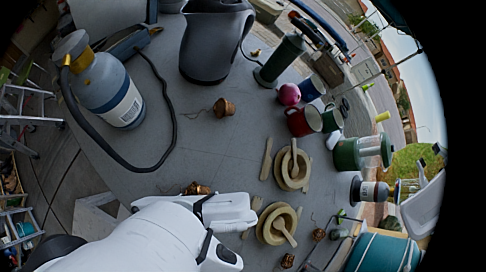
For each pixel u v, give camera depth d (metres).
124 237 0.066
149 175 0.285
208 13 0.142
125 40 0.235
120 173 0.272
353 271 0.151
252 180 0.326
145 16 0.216
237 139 0.333
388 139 0.180
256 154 0.337
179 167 0.300
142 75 0.310
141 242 0.067
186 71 0.294
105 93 0.141
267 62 0.311
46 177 0.710
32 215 0.513
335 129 0.343
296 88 0.310
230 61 0.272
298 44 0.204
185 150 0.307
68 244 0.066
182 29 0.356
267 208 0.312
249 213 0.162
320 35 1.125
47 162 0.734
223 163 0.319
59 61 0.061
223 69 0.287
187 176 0.300
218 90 0.342
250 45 0.395
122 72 0.154
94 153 0.262
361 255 0.162
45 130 0.754
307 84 0.344
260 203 0.316
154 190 0.283
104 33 0.174
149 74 0.314
